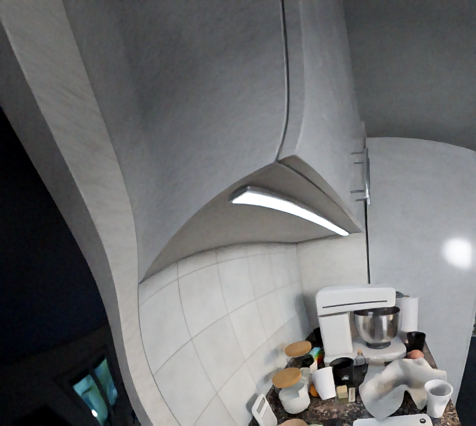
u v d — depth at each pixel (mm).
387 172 498
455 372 1258
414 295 892
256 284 490
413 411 599
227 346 401
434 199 603
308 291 898
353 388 693
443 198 594
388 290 673
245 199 94
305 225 403
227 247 303
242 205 119
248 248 396
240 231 243
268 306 582
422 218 677
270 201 140
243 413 473
